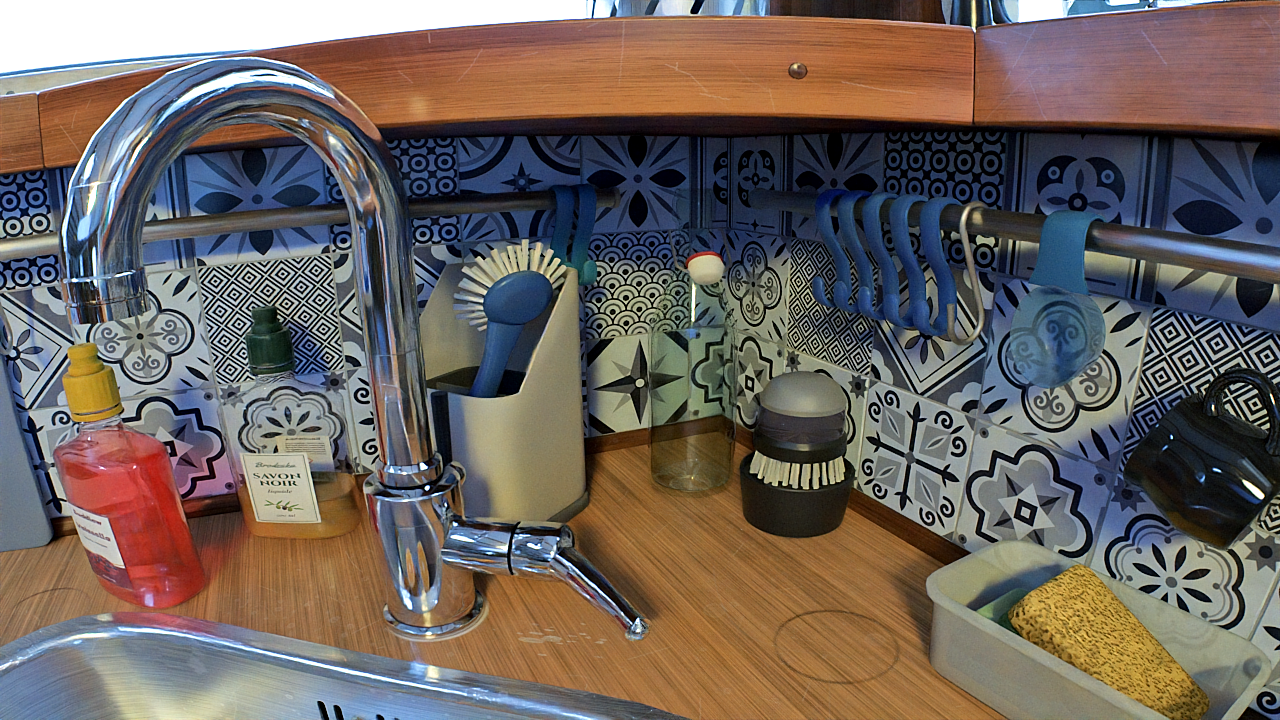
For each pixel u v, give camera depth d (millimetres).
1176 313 297
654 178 608
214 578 437
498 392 572
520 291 455
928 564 457
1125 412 331
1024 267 376
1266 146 242
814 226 539
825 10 664
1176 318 298
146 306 225
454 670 361
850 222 435
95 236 203
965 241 360
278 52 330
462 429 460
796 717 325
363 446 571
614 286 623
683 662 371
